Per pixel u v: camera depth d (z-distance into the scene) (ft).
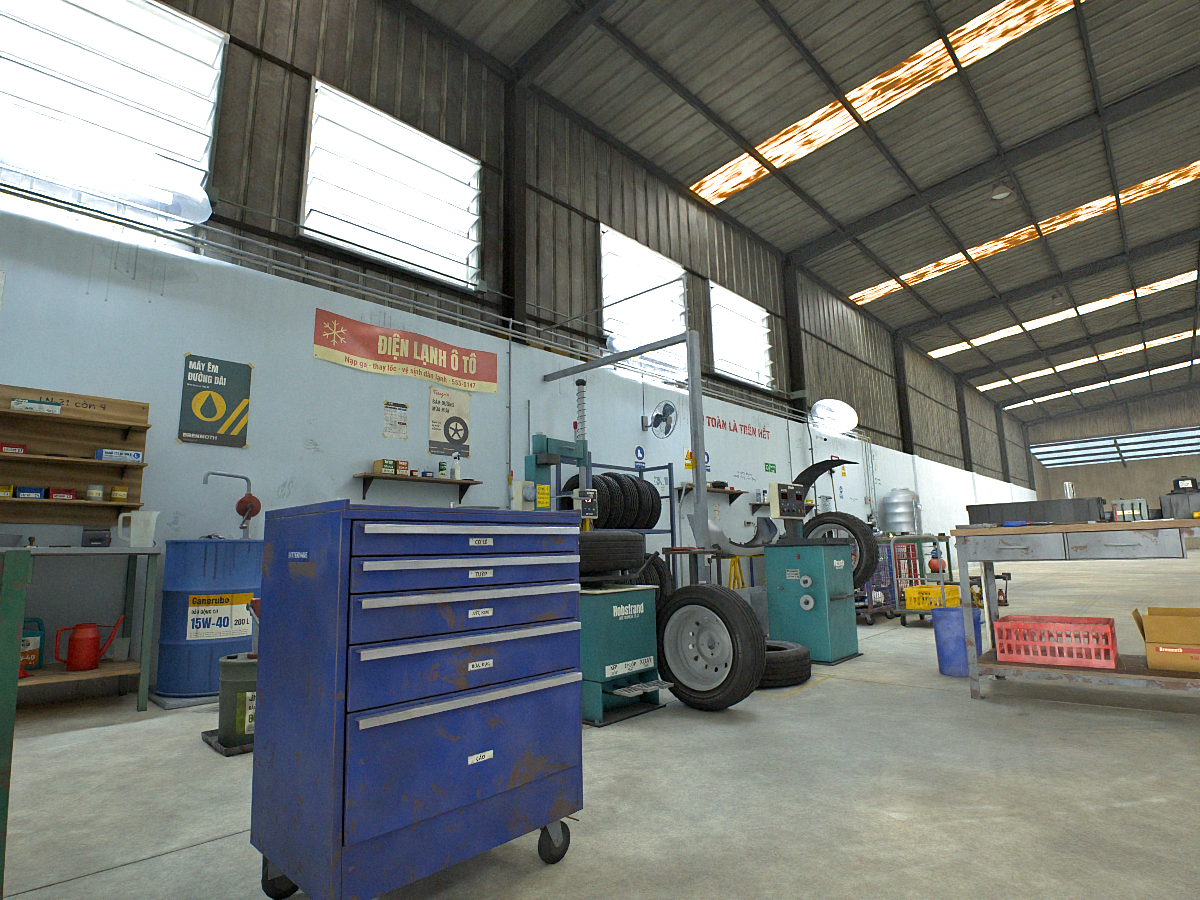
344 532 4.164
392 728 4.180
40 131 11.367
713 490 26.887
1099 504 10.243
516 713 4.935
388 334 17.226
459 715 4.564
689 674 10.576
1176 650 8.998
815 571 14.110
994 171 30.163
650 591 10.678
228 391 14.064
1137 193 34.661
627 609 10.198
